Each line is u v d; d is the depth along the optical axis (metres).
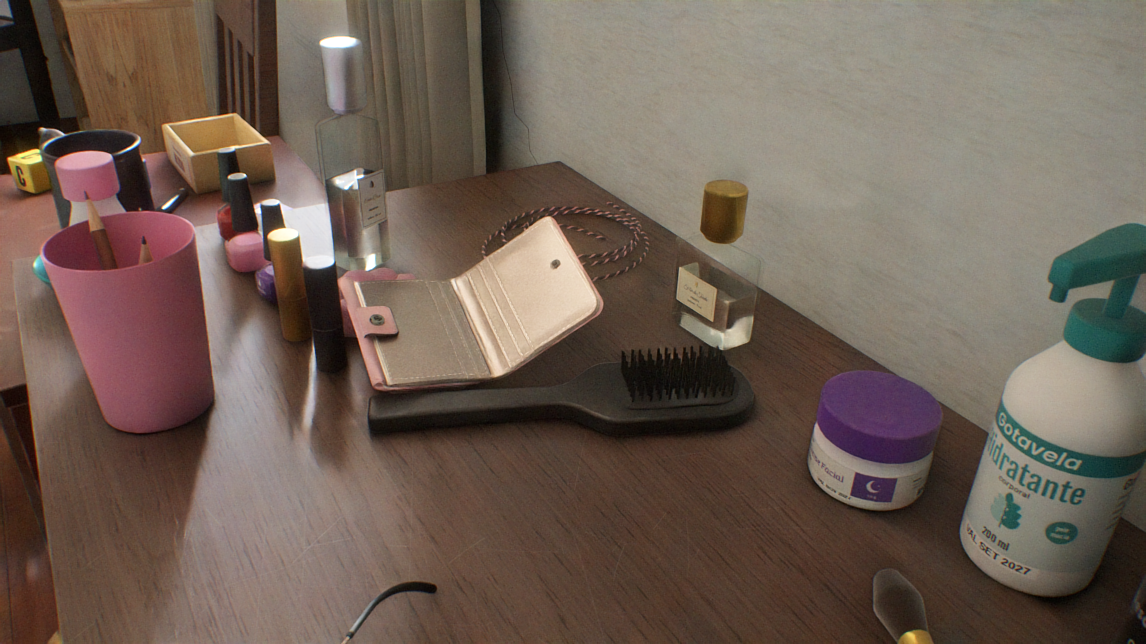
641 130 0.765
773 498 0.474
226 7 1.506
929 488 0.484
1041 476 0.389
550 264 0.573
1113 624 0.407
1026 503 0.399
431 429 0.517
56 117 2.194
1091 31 0.425
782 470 0.494
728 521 0.458
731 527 0.454
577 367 0.577
